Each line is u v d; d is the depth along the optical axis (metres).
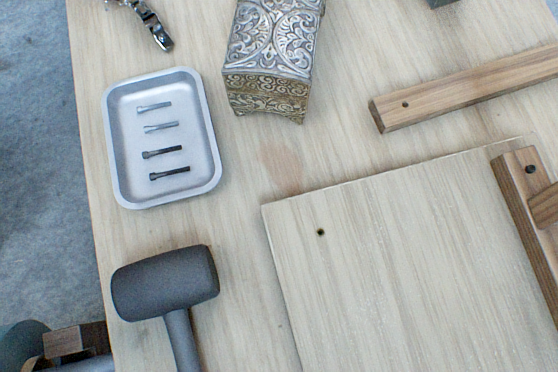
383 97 0.443
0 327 0.427
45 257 1.231
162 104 0.451
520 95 0.471
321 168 0.442
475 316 0.376
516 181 0.385
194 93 0.459
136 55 0.480
